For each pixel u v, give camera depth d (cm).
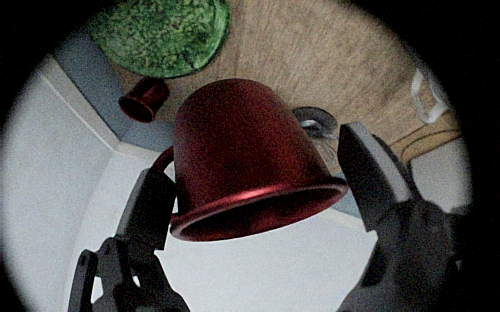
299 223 42.3
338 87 19.5
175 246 37.3
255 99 6.8
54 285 25.1
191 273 36.1
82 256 5.1
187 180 6.4
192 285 35.4
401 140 46.0
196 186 5.9
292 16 11.6
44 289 21.6
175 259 36.5
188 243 37.8
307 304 36.9
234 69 22.7
